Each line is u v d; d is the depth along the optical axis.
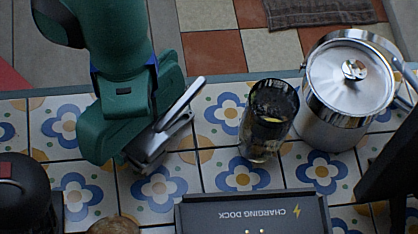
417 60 2.267
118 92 0.938
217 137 1.189
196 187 1.140
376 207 1.160
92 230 1.035
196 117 1.202
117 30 0.885
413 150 0.944
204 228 1.092
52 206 0.967
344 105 1.093
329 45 1.143
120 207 1.109
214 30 2.310
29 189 0.882
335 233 1.129
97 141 0.974
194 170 1.154
